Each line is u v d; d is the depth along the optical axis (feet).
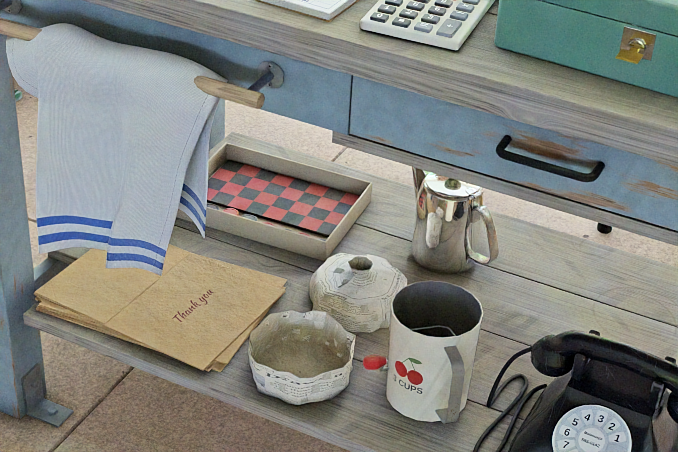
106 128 4.820
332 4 4.337
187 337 5.840
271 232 6.480
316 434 5.477
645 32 3.909
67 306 5.972
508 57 4.147
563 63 4.105
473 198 6.155
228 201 6.786
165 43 4.796
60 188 4.985
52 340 6.877
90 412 6.458
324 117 4.636
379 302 5.969
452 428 5.494
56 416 6.382
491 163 4.397
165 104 4.549
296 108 4.673
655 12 3.868
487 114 4.305
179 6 4.428
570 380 5.294
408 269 6.421
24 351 6.211
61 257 6.411
